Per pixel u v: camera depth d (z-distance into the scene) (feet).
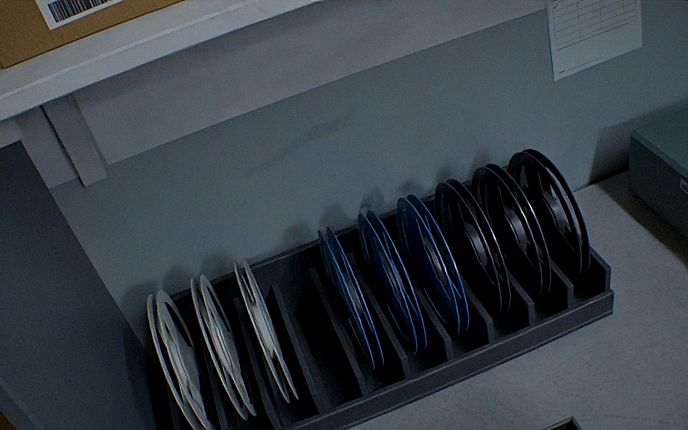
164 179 2.657
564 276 2.570
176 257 2.877
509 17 2.703
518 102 2.952
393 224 2.954
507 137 3.042
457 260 2.903
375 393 2.507
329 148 2.802
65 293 2.256
